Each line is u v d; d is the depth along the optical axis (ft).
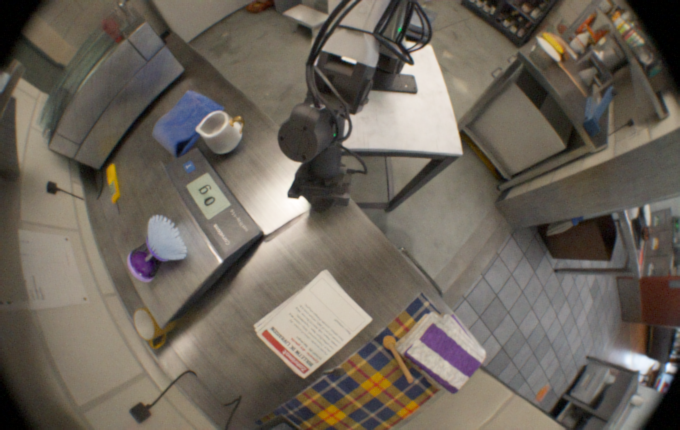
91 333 0.824
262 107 4.920
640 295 2.716
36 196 0.712
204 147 1.681
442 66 5.100
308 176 1.189
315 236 1.586
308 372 1.450
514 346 4.156
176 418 0.961
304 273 1.556
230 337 1.497
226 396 1.426
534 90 2.822
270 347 1.475
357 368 1.463
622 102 1.169
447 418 1.348
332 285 1.530
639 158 0.848
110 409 0.560
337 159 1.156
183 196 1.377
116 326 1.104
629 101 0.966
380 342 1.487
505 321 4.257
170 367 1.268
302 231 1.590
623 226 1.717
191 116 1.685
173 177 1.396
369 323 1.510
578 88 1.839
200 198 1.412
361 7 0.623
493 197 4.622
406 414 1.399
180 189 1.384
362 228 1.590
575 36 1.855
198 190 1.429
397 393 1.430
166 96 1.776
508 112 3.097
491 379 1.364
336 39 0.741
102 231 1.463
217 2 4.601
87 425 0.321
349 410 1.414
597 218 2.984
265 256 1.571
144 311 1.320
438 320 1.385
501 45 5.374
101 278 1.230
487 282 4.394
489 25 5.548
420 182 2.549
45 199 0.829
